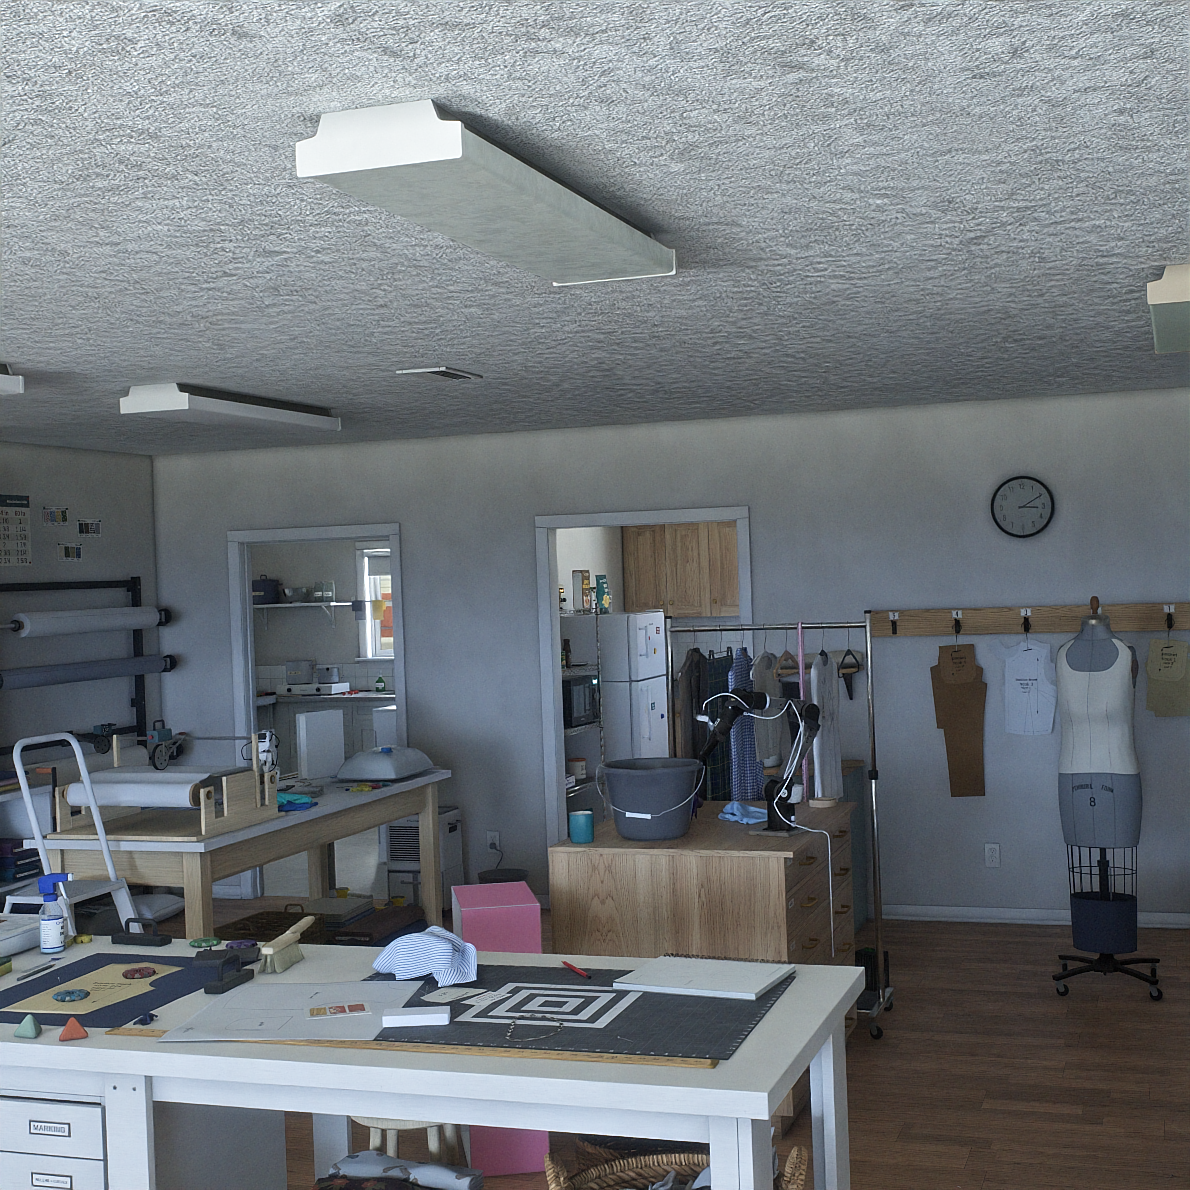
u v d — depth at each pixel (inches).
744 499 343.20
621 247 140.56
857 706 336.69
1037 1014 261.15
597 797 422.51
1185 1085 223.72
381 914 298.82
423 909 304.98
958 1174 194.29
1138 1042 244.20
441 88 106.37
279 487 377.51
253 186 130.61
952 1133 208.28
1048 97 113.57
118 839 236.98
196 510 384.52
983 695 327.09
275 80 103.41
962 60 104.46
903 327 222.05
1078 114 118.22
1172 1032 248.67
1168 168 135.83
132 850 235.19
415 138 109.03
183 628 386.31
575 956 150.92
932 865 332.60
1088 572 321.84
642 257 145.57
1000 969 290.65
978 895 329.85
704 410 327.50
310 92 106.21
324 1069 120.08
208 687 384.53
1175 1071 229.92
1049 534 324.01
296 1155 208.98
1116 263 179.22
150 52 97.15
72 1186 129.35
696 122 116.66
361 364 239.61
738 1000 132.98
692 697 263.66
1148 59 105.68
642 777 216.42
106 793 239.75
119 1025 132.63
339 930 286.41
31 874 305.00
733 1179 112.17
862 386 293.89
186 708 386.52
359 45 97.26
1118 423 319.48
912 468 332.14
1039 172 135.58
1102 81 110.21
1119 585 320.07
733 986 135.22
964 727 328.25
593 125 116.46
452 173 112.75
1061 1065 234.51
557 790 357.66
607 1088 113.22
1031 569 325.23
